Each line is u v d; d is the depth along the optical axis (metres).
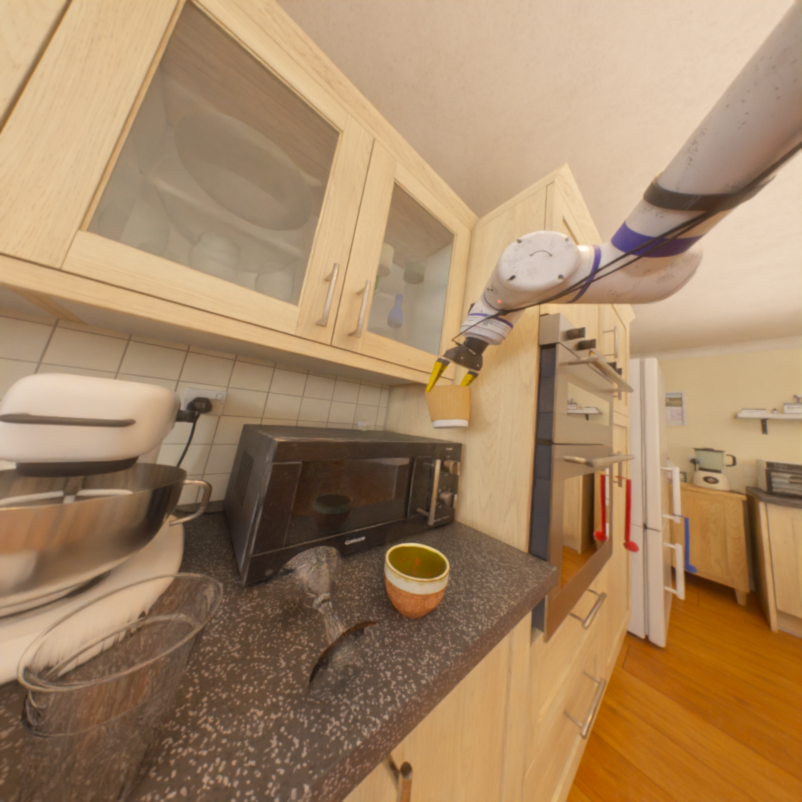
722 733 0.797
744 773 0.703
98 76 0.303
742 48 0.502
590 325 0.856
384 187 0.590
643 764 0.703
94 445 0.249
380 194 0.582
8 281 0.260
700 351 2.037
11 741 0.168
